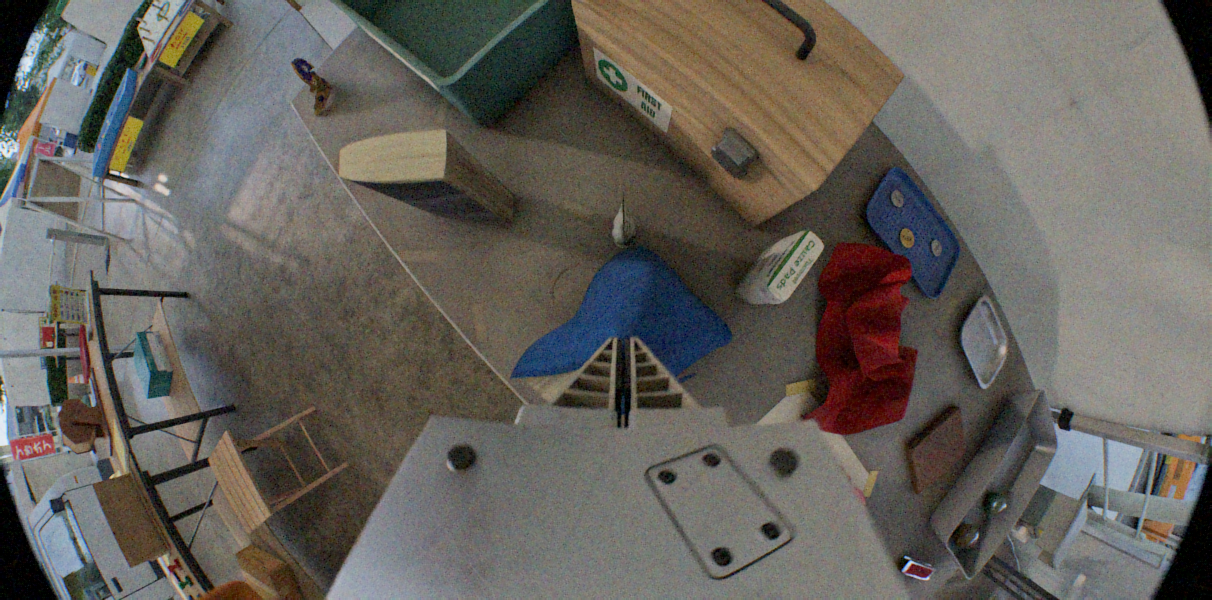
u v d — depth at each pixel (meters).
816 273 0.404
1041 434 0.329
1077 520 0.276
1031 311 0.464
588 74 0.407
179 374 1.024
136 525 0.386
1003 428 0.342
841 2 0.431
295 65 0.364
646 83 0.327
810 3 0.258
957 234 0.390
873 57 0.253
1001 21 0.210
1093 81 0.123
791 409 0.399
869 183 0.402
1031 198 0.345
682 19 0.264
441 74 0.435
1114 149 0.137
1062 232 0.307
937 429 0.366
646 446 0.073
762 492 0.059
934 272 0.387
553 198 0.424
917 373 0.389
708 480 0.063
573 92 0.428
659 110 0.355
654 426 0.090
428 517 0.054
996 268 0.518
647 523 0.055
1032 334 0.480
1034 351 0.486
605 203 0.421
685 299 0.253
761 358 0.404
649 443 0.074
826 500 0.055
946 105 0.409
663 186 0.417
